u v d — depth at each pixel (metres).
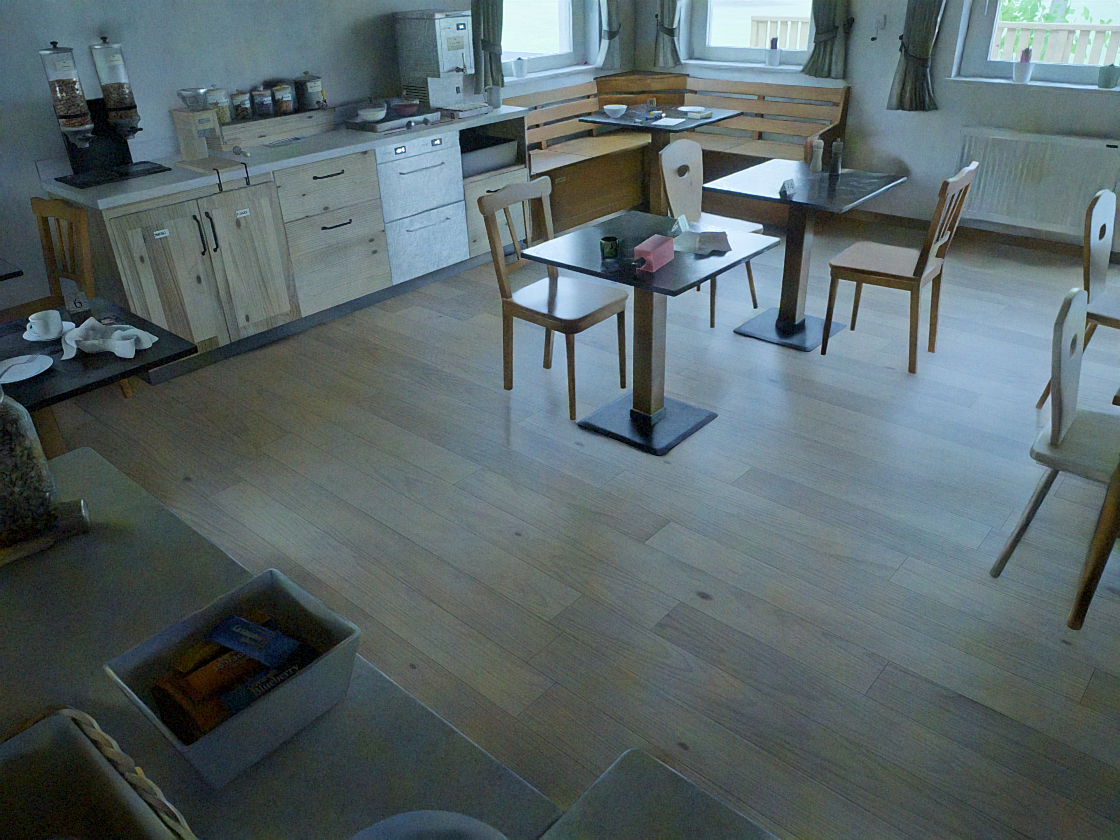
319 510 3.021
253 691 0.795
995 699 2.166
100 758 0.718
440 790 0.783
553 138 6.274
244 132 4.288
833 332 4.222
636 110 5.828
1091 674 2.227
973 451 3.222
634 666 2.313
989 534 2.770
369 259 4.598
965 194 3.644
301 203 4.183
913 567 2.638
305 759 0.819
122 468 3.318
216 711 0.792
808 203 3.600
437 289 4.988
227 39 4.269
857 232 5.705
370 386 3.885
